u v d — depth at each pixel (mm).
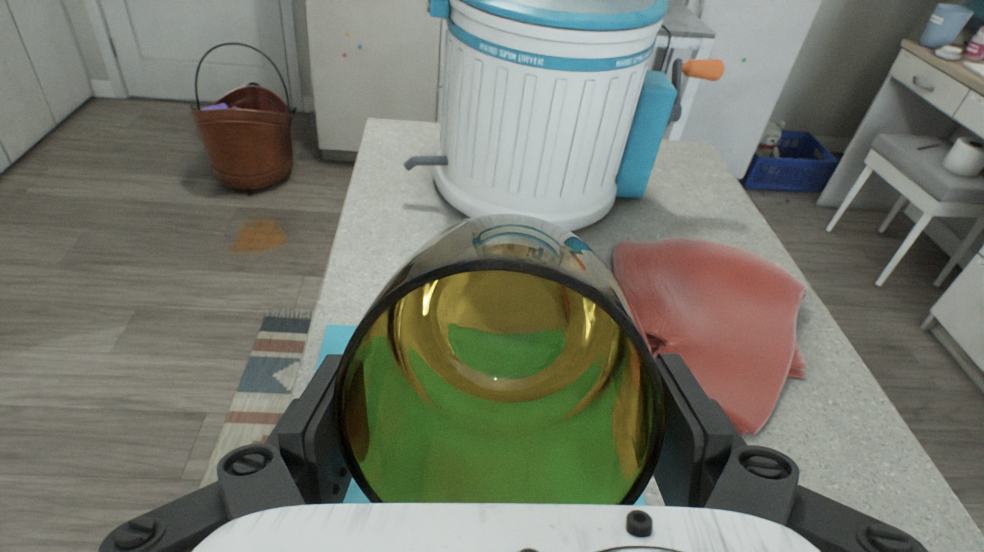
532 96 642
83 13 2641
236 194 2347
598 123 678
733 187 911
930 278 2335
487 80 656
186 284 1926
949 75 2023
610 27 596
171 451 1464
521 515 90
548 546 82
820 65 2859
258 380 1650
